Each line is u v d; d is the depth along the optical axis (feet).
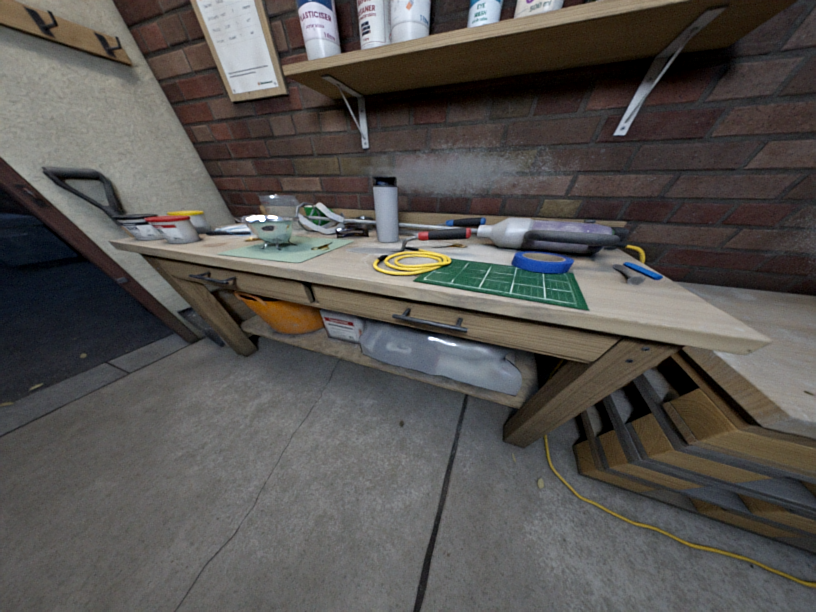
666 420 1.512
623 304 1.056
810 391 1.042
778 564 1.678
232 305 3.496
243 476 2.162
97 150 2.525
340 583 1.586
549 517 1.911
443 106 2.006
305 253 1.793
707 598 1.538
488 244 2.146
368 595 1.541
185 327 3.815
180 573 1.622
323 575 1.617
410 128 2.211
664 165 1.796
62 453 2.335
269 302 2.652
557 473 2.178
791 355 1.268
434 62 1.561
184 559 1.683
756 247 1.943
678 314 0.976
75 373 3.330
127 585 1.572
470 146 2.139
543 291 1.163
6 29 1.935
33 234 6.987
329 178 2.846
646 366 1.167
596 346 1.195
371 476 2.173
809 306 1.800
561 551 1.732
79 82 2.308
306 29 1.592
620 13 1.112
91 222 2.637
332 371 3.390
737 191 1.760
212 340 3.742
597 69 1.594
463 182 2.362
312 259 1.671
